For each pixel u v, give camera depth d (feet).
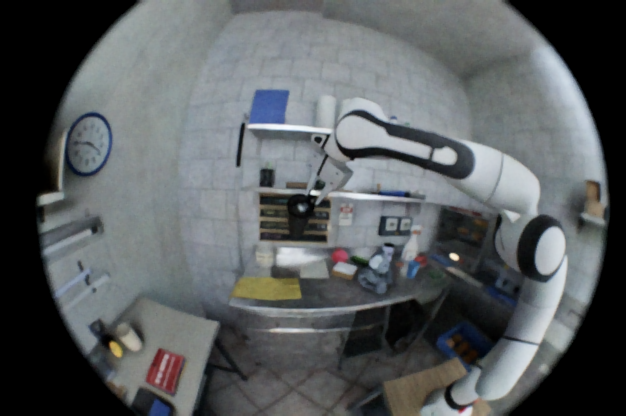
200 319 1.427
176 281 2.384
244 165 2.825
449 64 2.796
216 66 2.159
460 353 1.759
